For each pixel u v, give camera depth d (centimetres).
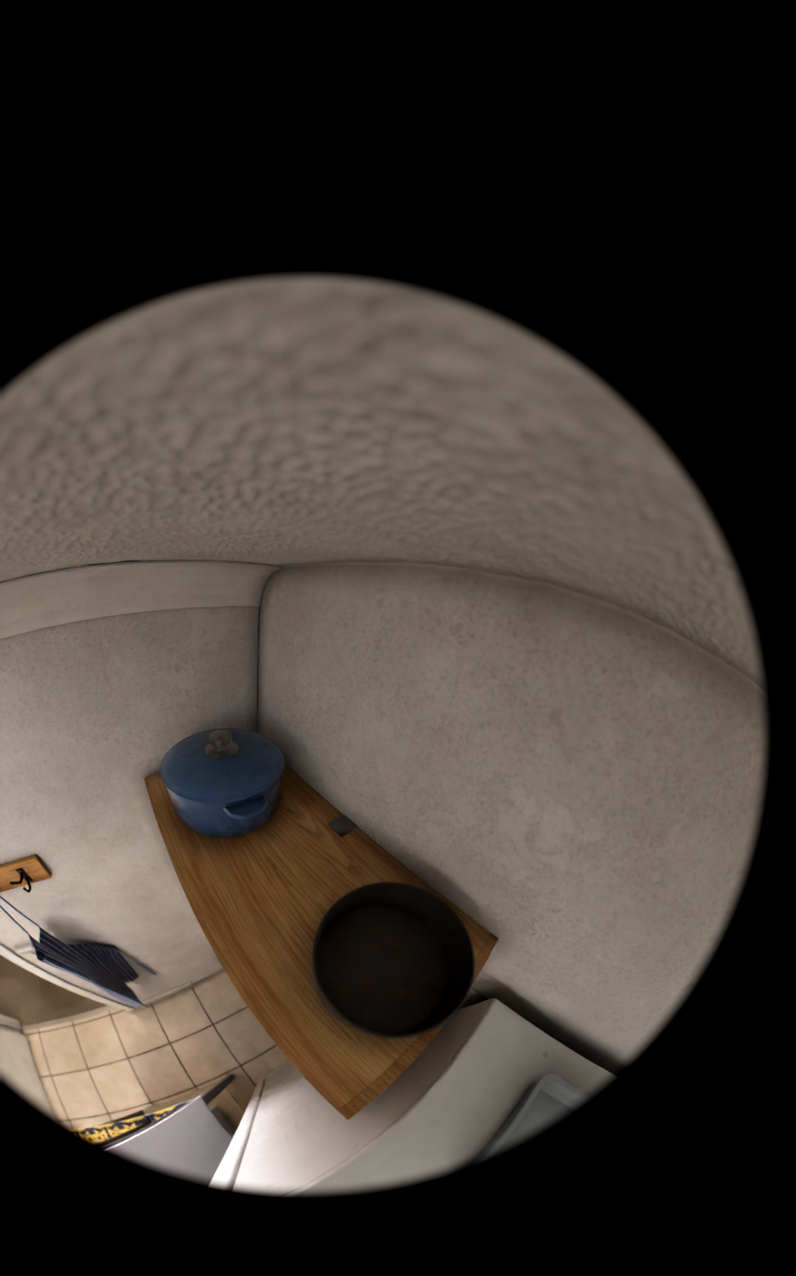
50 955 39.0
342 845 46.0
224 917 31.8
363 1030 15.9
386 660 36.4
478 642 25.4
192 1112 23.4
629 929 11.9
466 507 9.4
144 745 55.5
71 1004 81.9
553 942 20.7
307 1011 21.4
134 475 7.4
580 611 15.6
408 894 32.8
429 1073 16.9
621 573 7.3
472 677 27.1
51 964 37.4
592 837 17.7
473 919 31.9
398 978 25.0
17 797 37.4
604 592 11.3
